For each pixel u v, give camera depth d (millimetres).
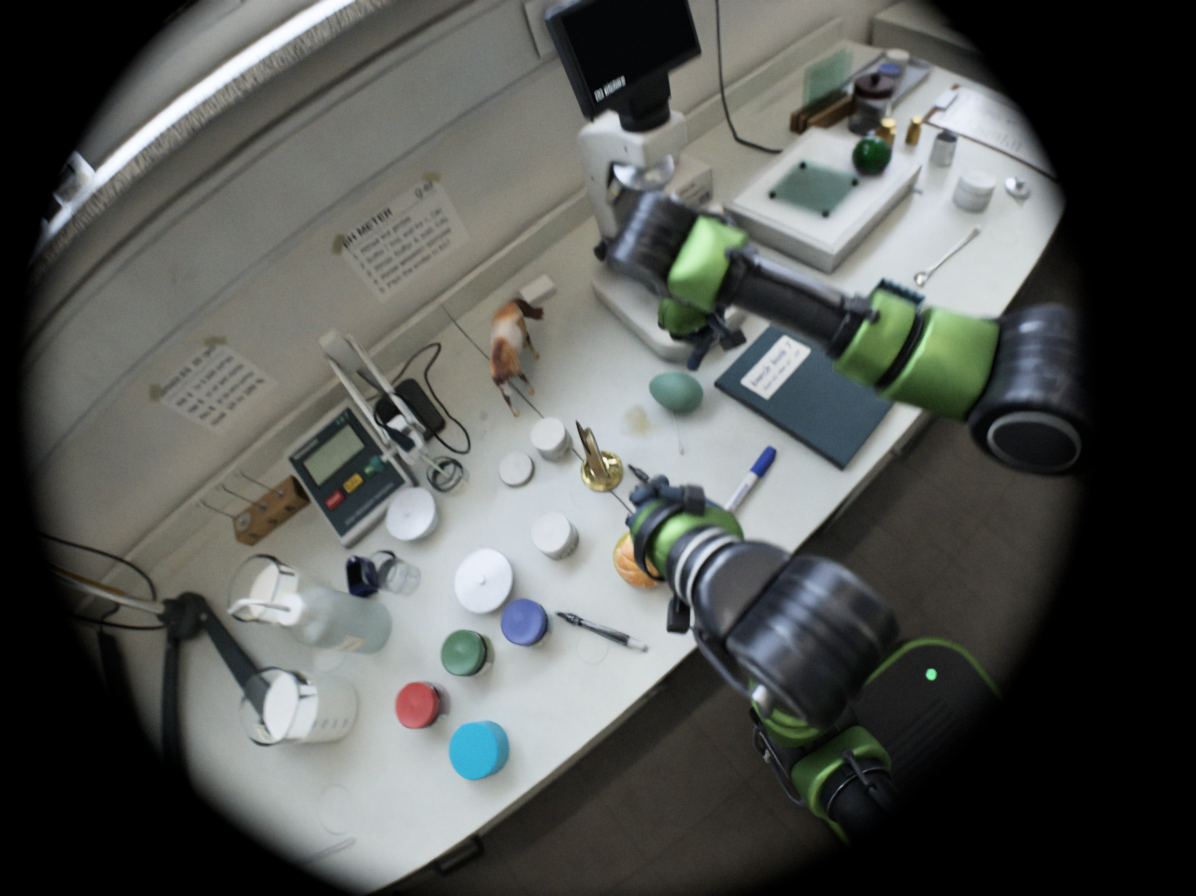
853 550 1305
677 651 541
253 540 794
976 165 785
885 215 769
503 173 863
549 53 727
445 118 698
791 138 963
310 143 608
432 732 565
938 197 772
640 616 574
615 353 796
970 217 731
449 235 873
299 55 482
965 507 1261
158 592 811
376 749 570
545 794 1199
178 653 699
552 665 572
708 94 1036
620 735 1232
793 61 1075
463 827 496
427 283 907
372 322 885
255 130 592
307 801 550
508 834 1163
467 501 728
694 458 661
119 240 560
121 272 550
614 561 578
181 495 838
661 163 597
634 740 1216
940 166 808
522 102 800
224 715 646
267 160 588
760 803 1052
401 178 758
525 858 1118
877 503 1350
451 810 510
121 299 567
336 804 541
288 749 596
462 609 642
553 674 566
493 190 872
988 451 328
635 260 419
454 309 934
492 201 885
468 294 933
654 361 765
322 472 766
